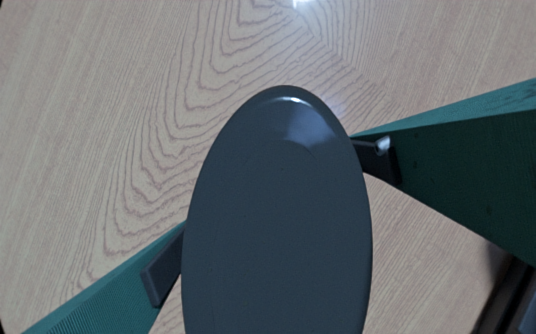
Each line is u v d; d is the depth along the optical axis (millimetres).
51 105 237
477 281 220
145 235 233
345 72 224
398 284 223
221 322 52
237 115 51
